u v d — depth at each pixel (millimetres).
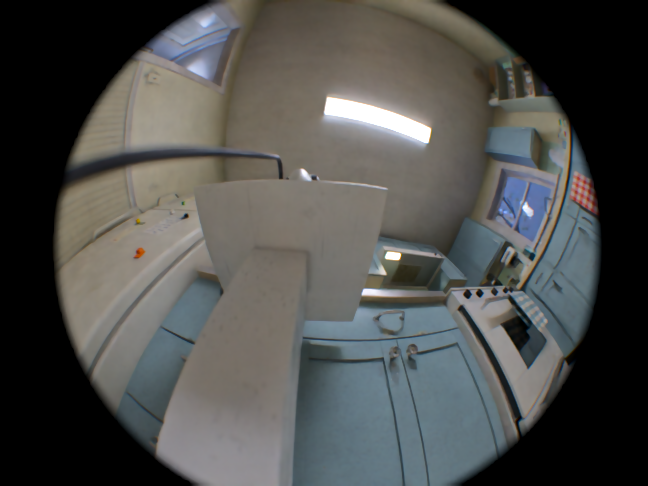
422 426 152
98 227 205
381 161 1489
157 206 630
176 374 171
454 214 1772
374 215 237
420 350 348
